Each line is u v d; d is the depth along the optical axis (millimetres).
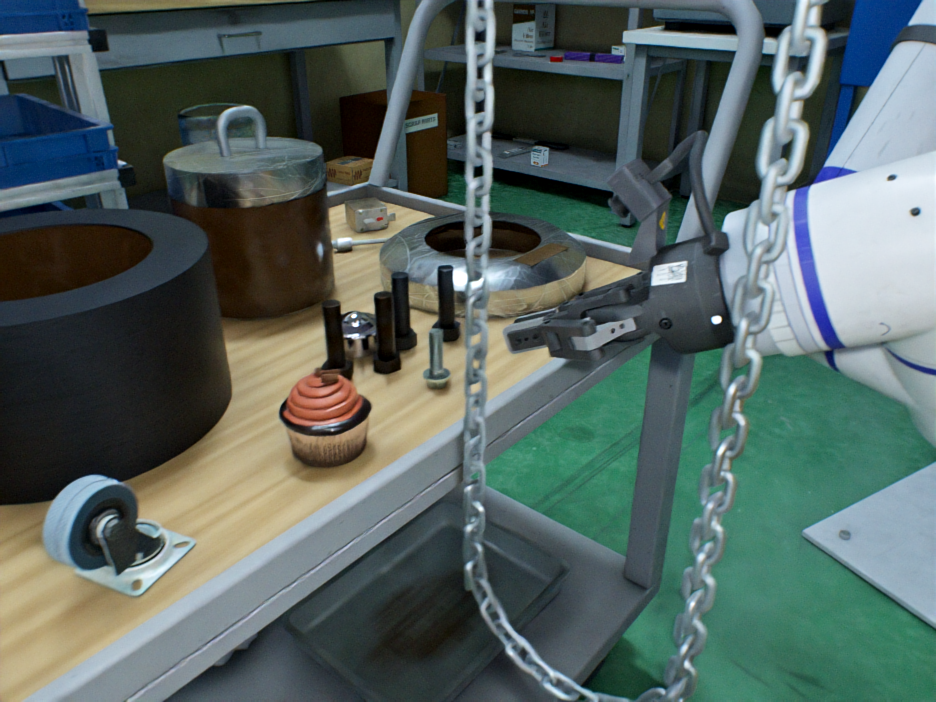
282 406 551
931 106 538
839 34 2505
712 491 1506
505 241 931
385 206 1004
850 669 1133
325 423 527
